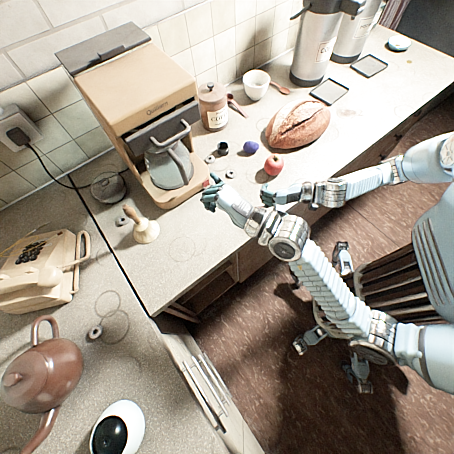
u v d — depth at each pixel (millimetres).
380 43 1109
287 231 431
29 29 559
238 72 1023
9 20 530
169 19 718
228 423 838
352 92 970
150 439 513
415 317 712
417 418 1203
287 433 1204
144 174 777
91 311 638
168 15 717
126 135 513
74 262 639
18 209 797
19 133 620
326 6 753
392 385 1269
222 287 1379
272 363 1342
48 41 593
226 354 1373
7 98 613
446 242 493
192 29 780
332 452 1163
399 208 1731
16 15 532
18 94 621
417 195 1771
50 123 713
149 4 669
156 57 535
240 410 1255
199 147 879
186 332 1221
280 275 1559
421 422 1196
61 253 662
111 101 475
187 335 1223
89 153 856
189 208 765
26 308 609
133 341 600
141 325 616
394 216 1705
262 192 678
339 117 911
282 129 812
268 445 1187
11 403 450
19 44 566
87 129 793
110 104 471
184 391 548
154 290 654
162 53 541
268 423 1225
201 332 1432
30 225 767
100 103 474
